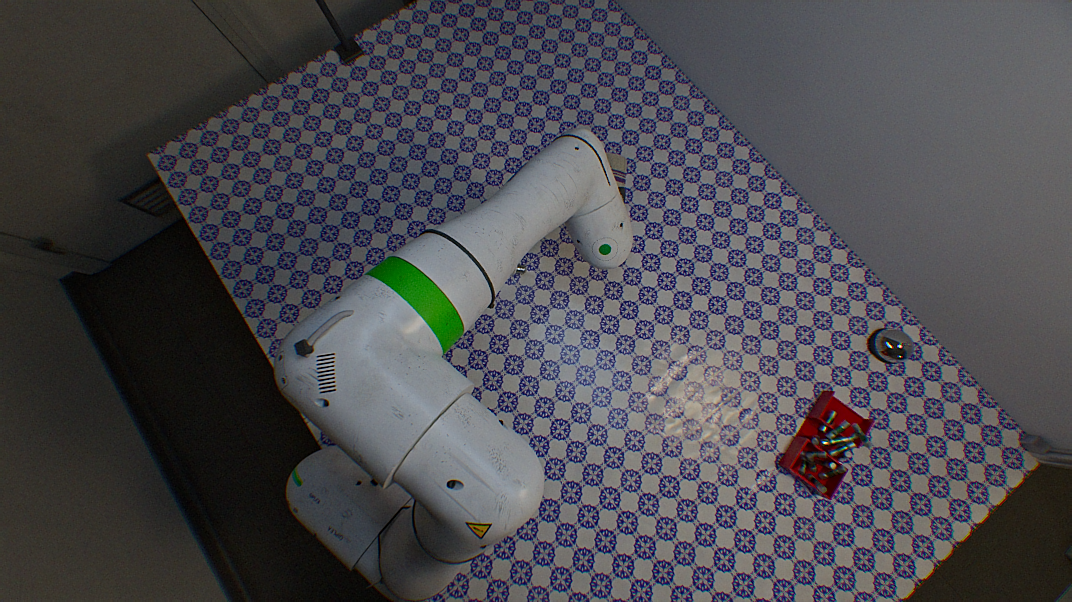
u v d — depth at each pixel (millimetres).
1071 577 1577
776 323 923
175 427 1669
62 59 1190
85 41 1190
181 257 1829
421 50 1076
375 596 1542
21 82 1174
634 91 1055
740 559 817
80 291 1779
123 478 1433
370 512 607
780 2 759
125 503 1386
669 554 817
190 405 1689
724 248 962
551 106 1043
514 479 335
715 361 903
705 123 1036
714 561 815
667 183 998
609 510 834
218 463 1640
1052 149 574
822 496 826
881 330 908
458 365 896
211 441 1658
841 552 821
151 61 1326
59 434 1348
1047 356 745
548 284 939
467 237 436
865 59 699
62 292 1704
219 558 1544
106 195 1576
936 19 593
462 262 419
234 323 1766
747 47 870
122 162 1517
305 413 351
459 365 896
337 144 1013
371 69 1062
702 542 823
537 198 507
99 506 1314
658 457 858
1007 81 570
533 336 912
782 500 841
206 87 1492
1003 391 859
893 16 632
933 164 710
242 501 1610
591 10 1110
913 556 821
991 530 1611
